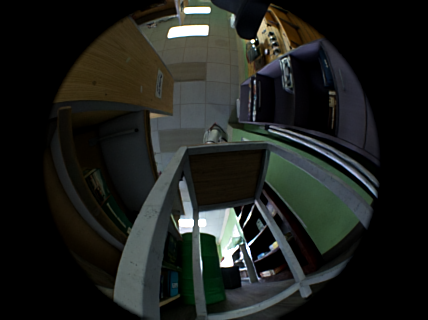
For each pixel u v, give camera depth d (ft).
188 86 5.819
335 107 0.507
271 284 0.928
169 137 7.355
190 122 7.070
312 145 1.050
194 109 6.679
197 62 4.900
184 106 6.482
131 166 1.364
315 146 0.986
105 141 1.074
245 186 1.855
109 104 0.453
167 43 3.340
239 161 1.601
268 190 3.176
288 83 1.455
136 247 0.175
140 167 1.396
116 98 0.518
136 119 1.076
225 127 7.536
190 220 12.092
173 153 7.944
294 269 0.385
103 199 0.437
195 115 6.886
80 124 0.343
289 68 1.122
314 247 0.738
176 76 5.291
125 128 1.089
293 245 1.902
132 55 0.380
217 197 1.887
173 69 4.941
